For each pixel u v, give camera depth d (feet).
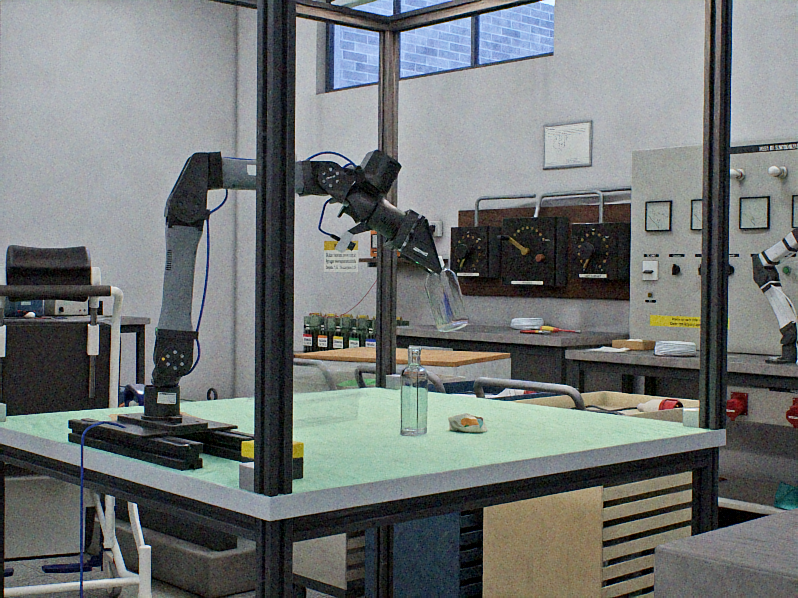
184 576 13.561
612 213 19.111
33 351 11.517
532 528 10.004
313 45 24.934
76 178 24.309
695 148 17.281
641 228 17.995
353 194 6.732
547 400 10.994
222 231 26.843
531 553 10.014
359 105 23.845
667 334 17.659
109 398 11.843
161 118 25.675
